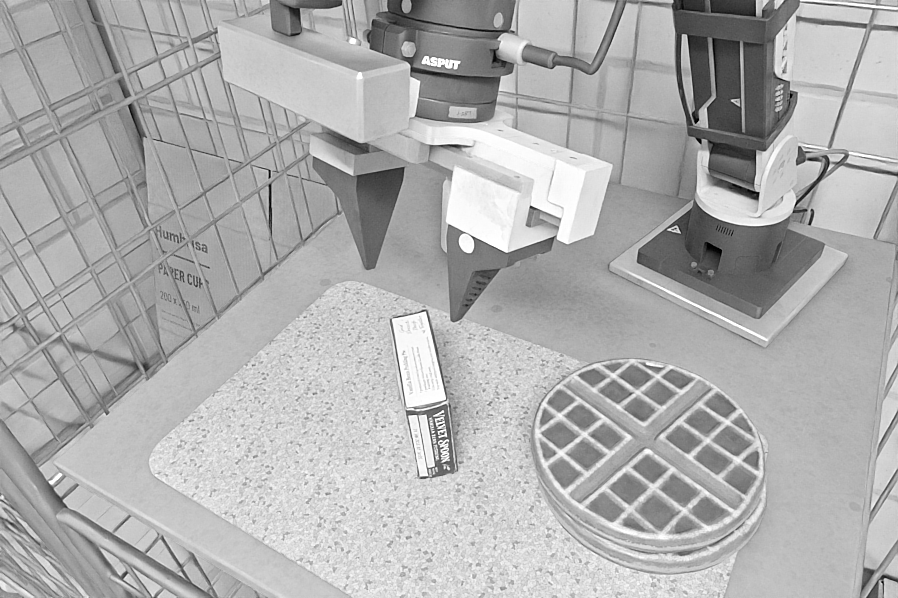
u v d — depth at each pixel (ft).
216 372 2.196
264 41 0.848
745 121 1.852
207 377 2.182
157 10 3.902
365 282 2.505
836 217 2.690
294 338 2.284
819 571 1.584
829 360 2.079
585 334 2.229
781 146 1.971
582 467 1.679
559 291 2.401
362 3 3.188
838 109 2.456
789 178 2.150
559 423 1.792
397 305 2.382
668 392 1.851
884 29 2.244
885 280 2.343
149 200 4.623
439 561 1.649
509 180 0.943
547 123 3.082
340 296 2.438
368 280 2.513
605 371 1.916
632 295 2.362
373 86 0.768
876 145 2.464
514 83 3.044
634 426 1.777
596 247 2.584
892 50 2.268
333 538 1.712
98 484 1.891
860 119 2.440
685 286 2.323
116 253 2.004
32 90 4.026
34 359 4.525
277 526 1.747
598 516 1.572
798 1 1.585
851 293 2.303
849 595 1.538
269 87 0.877
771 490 1.752
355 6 3.218
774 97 1.774
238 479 1.865
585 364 2.115
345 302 2.411
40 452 4.765
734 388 2.018
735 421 1.762
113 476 1.908
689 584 1.570
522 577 1.606
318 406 2.049
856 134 2.475
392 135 1.012
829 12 2.292
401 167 1.238
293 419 2.016
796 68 2.444
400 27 0.924
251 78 0.898
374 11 3.007
